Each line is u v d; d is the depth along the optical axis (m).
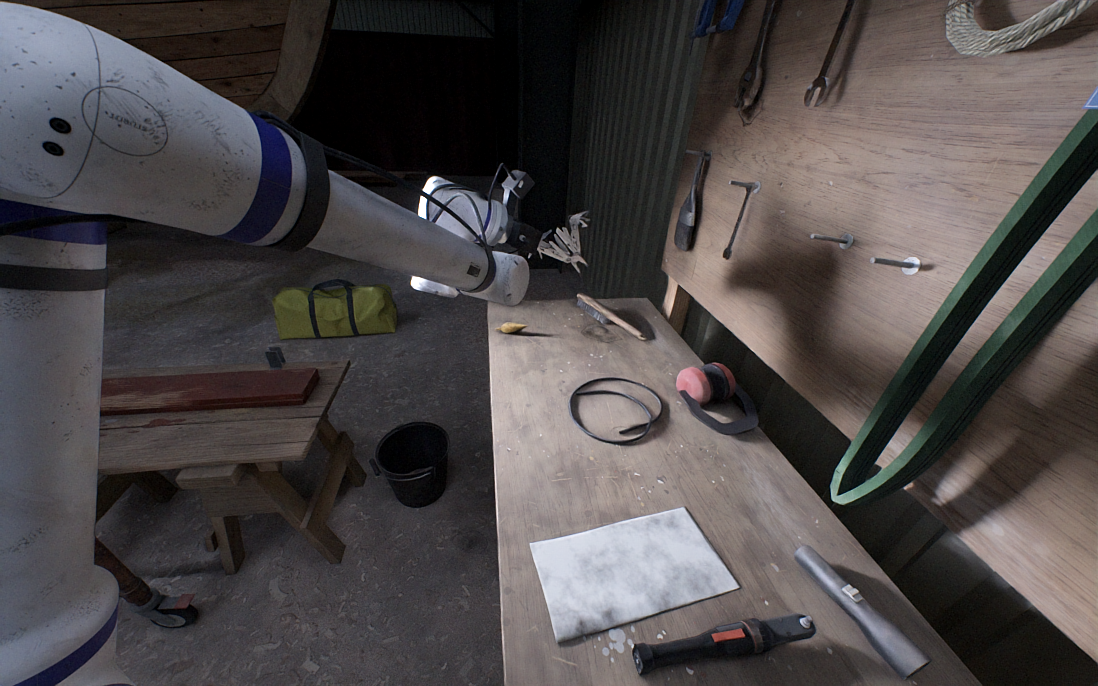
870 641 0.527
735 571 0.619
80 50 0.225
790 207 0.788
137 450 1.091
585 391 0.985
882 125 0.602
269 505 1.219
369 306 2.736
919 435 0.478
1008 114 0.458
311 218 0.363
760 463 0.811
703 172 1.090
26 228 0.292
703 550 0.644
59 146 0.226
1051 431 0.434
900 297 0.586
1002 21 0.460
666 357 1.146
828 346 0.714
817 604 0.581
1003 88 0.461
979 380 0.424
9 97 0.210
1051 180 0.371
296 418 1.228
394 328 2.894
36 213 0.302
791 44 0.768
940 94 0.525
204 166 0.279
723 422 0.914
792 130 0.775
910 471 0.502
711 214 1.061
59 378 0.338
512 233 0.867
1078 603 0.419
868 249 0.632
